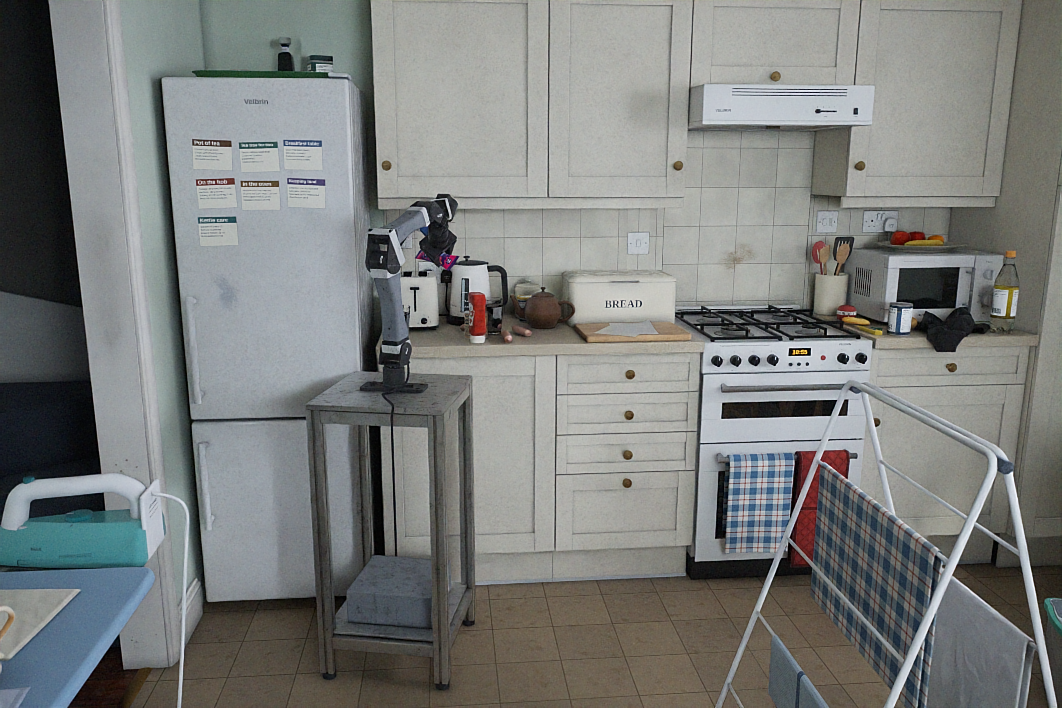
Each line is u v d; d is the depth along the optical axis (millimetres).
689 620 2866
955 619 1765
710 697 2447
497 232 3351
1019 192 3084
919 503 3143
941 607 1814
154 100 2572
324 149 2619
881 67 3057
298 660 2632
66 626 1142
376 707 2402
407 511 2967
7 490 2798
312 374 2765
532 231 3363
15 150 3133
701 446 2975
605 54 2960
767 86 2869
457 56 2917
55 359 3289
